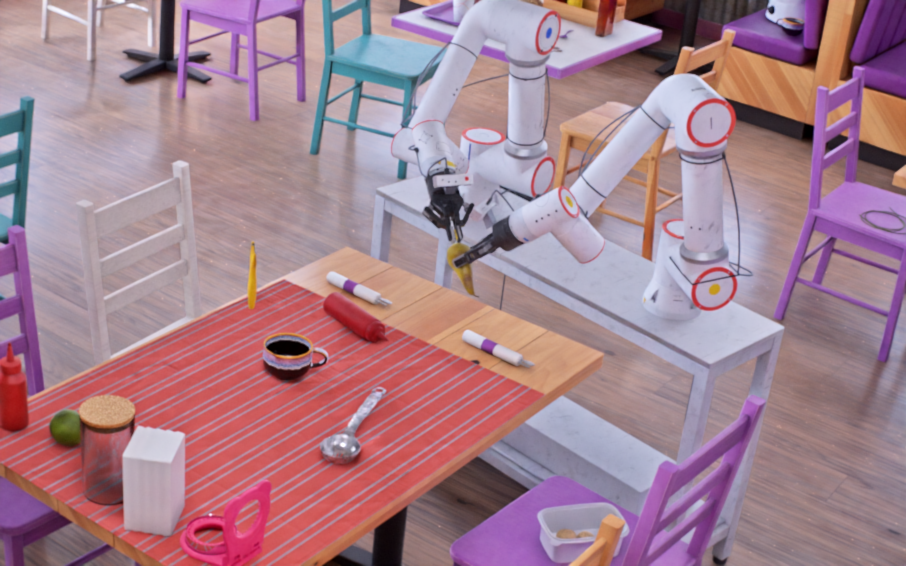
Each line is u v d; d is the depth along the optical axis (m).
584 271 3.755
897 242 4.854
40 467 2.730
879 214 5.039
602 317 3.600
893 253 4.907
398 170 6.017
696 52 5.176
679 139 3.239
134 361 3.113
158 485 2.538
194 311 3.888
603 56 5.397
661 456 3.900
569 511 3.191
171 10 6.790
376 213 4.118
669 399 4.663
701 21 8.311
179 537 2.591
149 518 2.573
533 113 3.768
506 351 3.271
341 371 3.168
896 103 6.585
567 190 3.296
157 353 3.153
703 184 3.273
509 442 4.054
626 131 3.358
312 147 6.155
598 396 4.636
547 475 3.946
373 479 2.819
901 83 6.544
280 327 3.313
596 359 3.335
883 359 5.031
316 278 3.547
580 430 3.978
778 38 6.865
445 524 3.950
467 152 3.932
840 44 6.653
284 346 3.156
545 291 3.719
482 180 3.953
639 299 3.646
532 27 3.603
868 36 6.569
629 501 3.777
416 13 5.600
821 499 4.231
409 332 3.355
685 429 3.494
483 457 4.060
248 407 3.001
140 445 2.548
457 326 3.404
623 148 3.355
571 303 3.664
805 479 4.319
